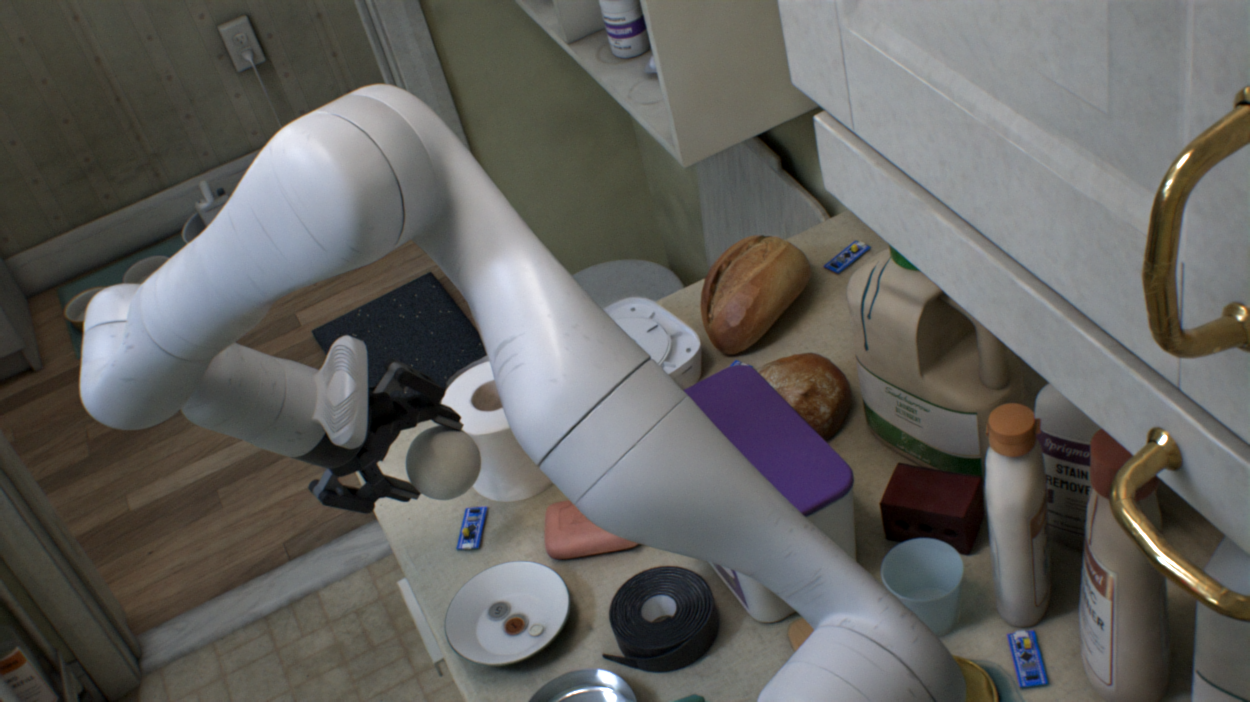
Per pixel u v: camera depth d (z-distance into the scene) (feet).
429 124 2.827
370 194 2.691
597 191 8.211
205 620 8.969
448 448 4.314
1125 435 2.235
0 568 7.931
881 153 2.630
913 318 4.129
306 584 9.004
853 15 2.519
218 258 2.971
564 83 7.755
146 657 8.852
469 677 4.324
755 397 4.320
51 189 11.782
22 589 8.061
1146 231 1.970
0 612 8.082
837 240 5.444
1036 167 2.154
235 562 9.306
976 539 4.281
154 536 9.656
